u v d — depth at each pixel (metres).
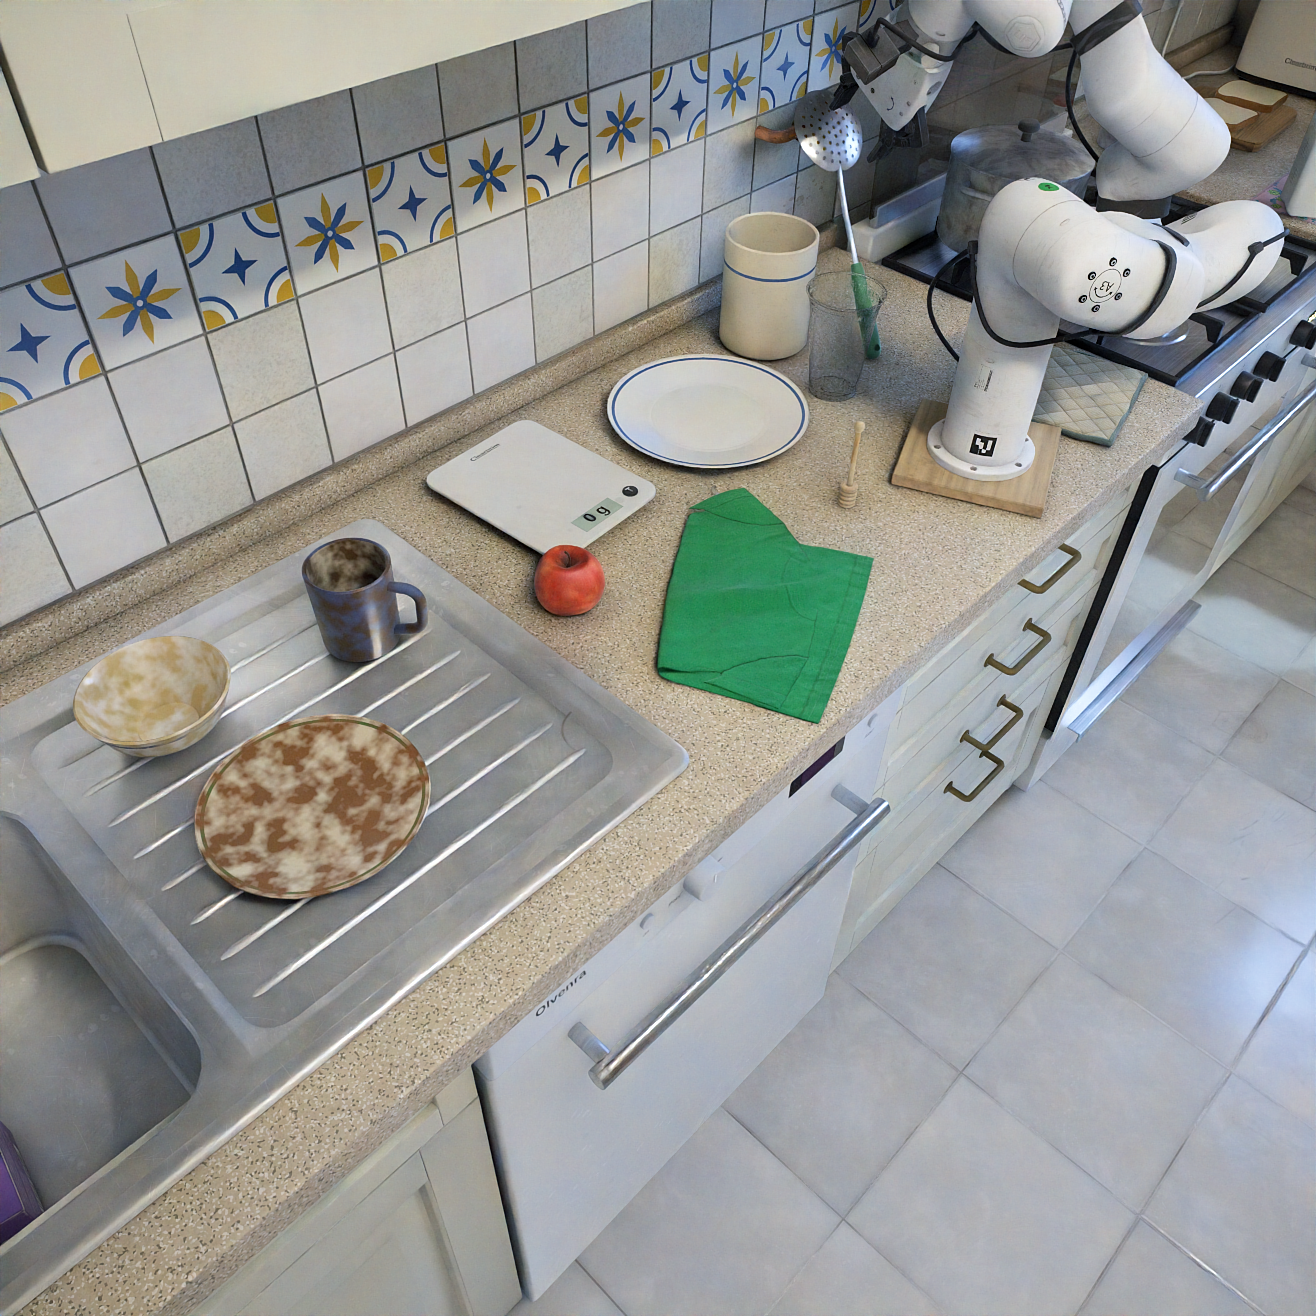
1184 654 2.435
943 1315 1.533
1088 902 1.994
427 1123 0.961
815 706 1.081
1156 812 2.136
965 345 1.258
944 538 1.267
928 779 1.597
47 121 0.593
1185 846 2.083
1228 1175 1.671
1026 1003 1.856
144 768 1.018
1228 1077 1.776
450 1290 1.240
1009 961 1.909
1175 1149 1.696
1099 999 1.864
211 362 1.096
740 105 1.455
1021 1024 1.830
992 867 2.041
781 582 1.204
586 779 1.020
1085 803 2.147
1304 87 2.242
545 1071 1.063
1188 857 2.066
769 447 1.358
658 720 1.068
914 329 1.589
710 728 1.062
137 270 0.997
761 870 1.222
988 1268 1.575
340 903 0.925
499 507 1.259
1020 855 2.060
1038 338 1.209
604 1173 1.369
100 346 1.008
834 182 1.691
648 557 1.233
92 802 0.990
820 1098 1.737
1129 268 1.093
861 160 1.713
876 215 1.708
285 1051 0.830
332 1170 0.791
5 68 0.573
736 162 1.506
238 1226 0.749
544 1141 1.158
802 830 1.255
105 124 0.614
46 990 1.045
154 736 1.033
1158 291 1.124
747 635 1.144
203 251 1.032
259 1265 0.873
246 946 0.896
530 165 1.256
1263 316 1.665
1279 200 1.914
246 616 1.151
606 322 1.480
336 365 1.203
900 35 1.179
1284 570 2.638
